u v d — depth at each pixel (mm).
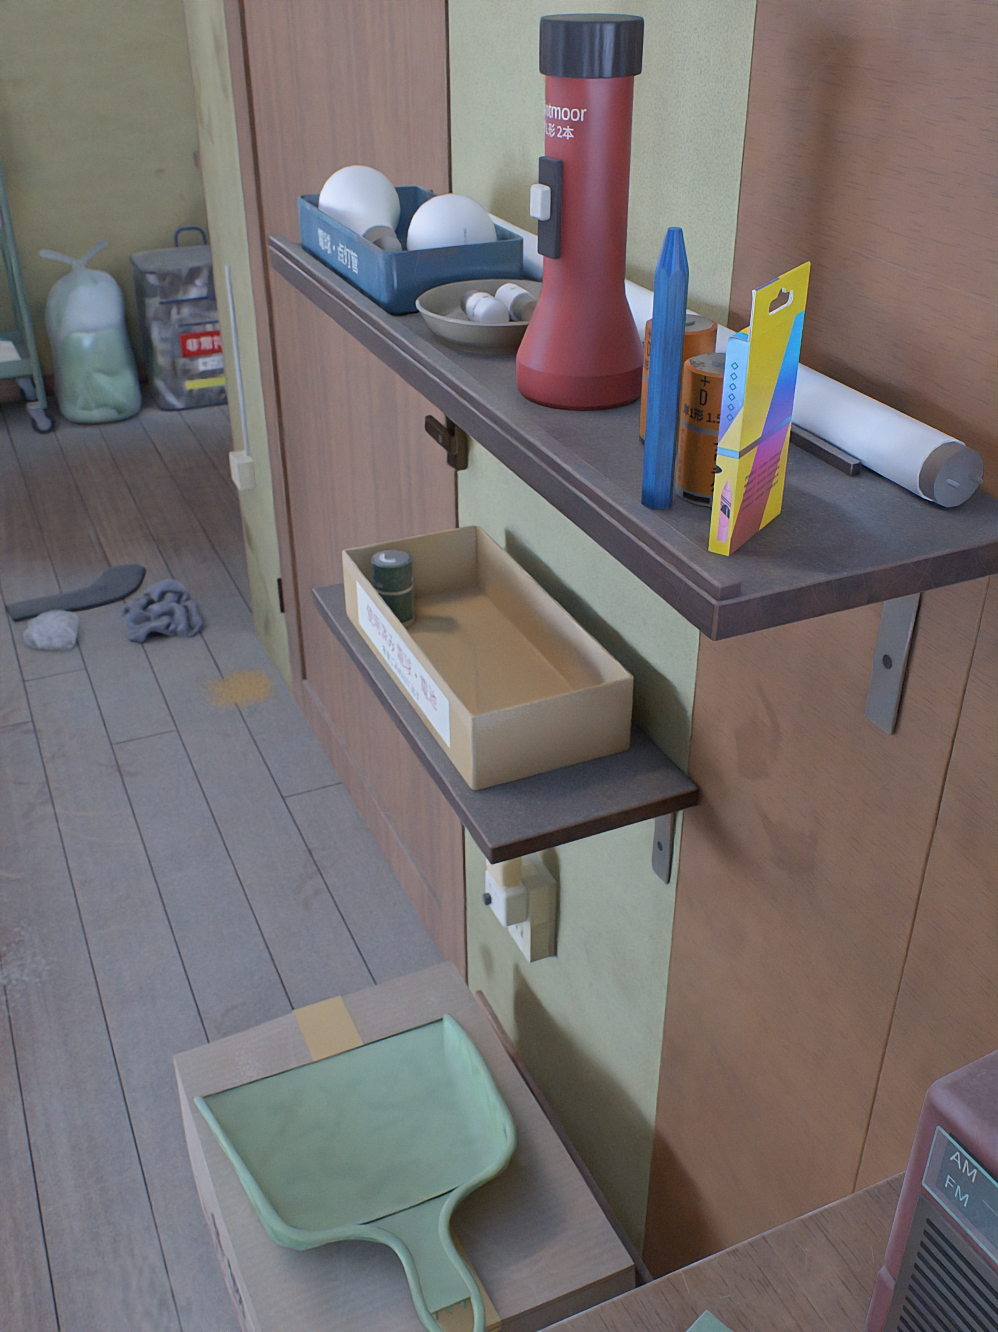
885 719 676
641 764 912
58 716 2095
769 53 653
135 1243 1275
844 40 600
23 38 3029
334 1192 1092
